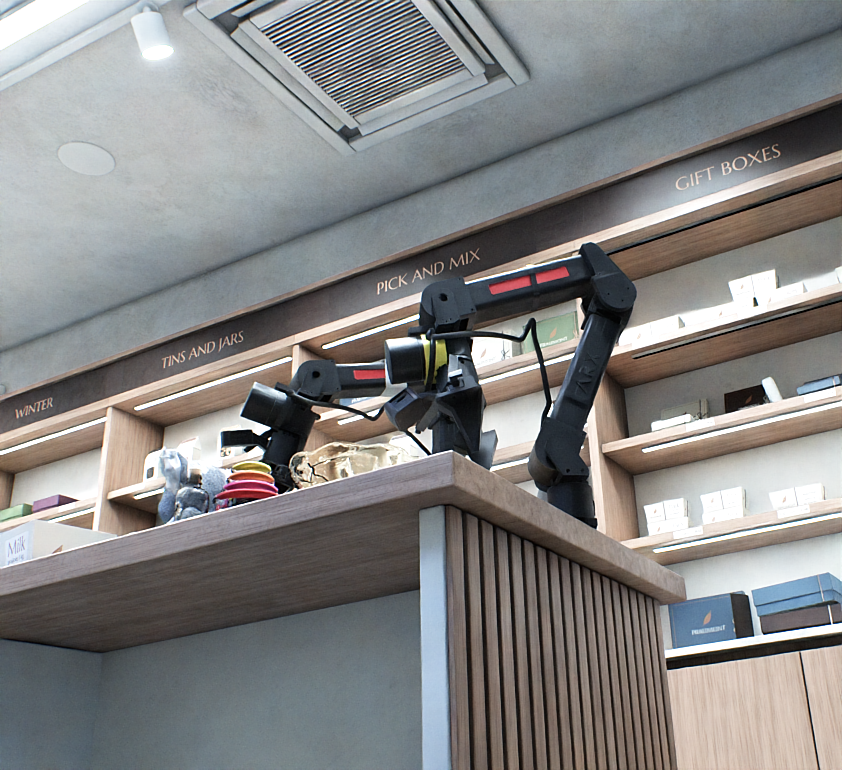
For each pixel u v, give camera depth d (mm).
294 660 1408
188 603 1327
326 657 1384
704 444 3011
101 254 4392
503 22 3320
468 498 1009
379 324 3638
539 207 3407
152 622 1414
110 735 1519
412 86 3535
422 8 3194
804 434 2996
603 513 2918
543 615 1153
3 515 4286
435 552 1001
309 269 4285
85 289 4645
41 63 3307
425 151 3907
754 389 3095
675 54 3518
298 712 1375
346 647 1375
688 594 3017
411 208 4127
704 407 3144
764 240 3303
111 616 1362
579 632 1234
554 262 1417
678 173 3208
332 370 1658
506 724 1017
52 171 3849
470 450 1225
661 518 2940
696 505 3101
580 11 3301
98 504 3943
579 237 3305
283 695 1396
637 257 3345
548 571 1201
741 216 3165
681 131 3628
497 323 3699
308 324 3752
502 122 3783
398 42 3340
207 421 4236
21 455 4515
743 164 3107
